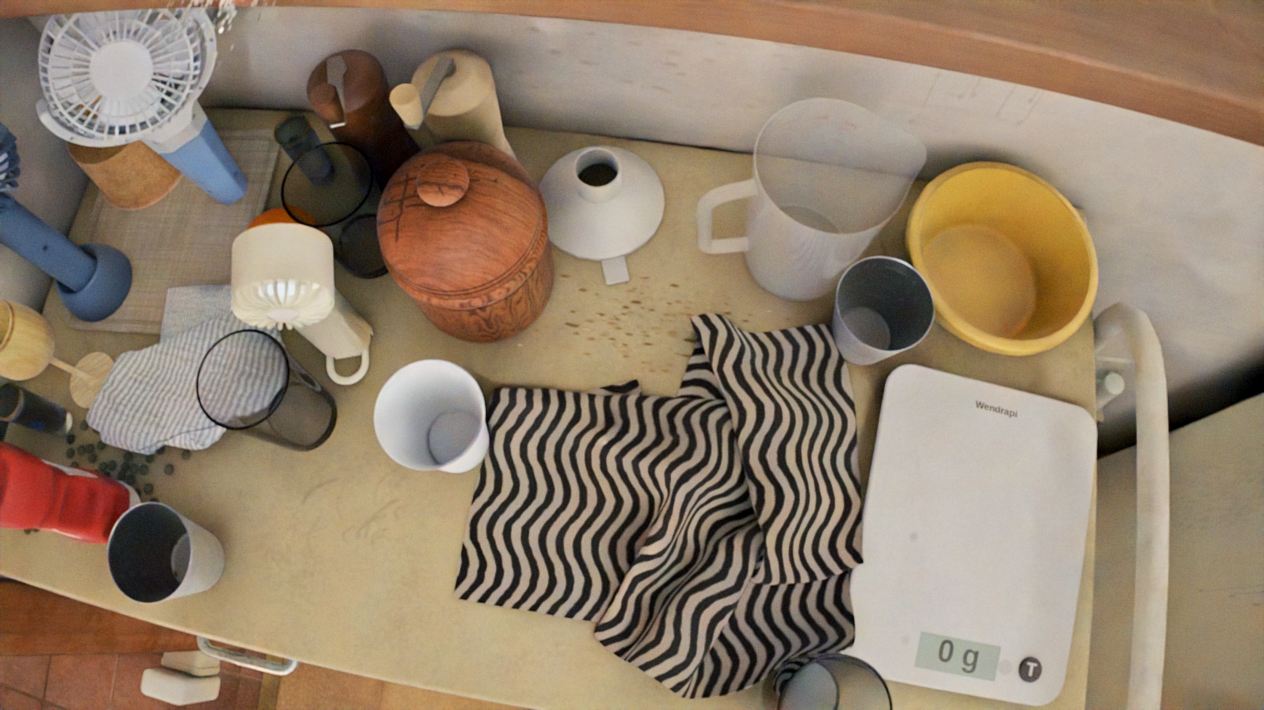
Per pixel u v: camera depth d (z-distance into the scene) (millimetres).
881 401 577
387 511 561
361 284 612
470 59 507
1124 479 1063
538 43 548
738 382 548
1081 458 543
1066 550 524
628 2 234
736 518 553
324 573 548
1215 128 230
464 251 465
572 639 533
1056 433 549
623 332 596
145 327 602
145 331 601
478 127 529
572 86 593
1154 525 460
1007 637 508
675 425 554
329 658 530
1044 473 541
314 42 571
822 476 546
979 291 598
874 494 540
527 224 482
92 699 1311
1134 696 434
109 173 586
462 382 519
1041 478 540
